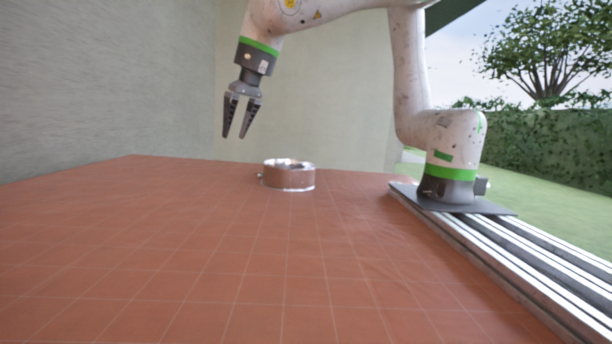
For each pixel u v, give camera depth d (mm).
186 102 2085
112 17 1233
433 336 310
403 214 724
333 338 295
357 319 326
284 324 308
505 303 383
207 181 871
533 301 367
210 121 2667
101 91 1202
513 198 4250
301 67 2714
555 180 6137
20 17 841
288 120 2817
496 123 8202
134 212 578
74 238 451
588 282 383
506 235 533
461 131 673
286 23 512
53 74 967
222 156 2862
